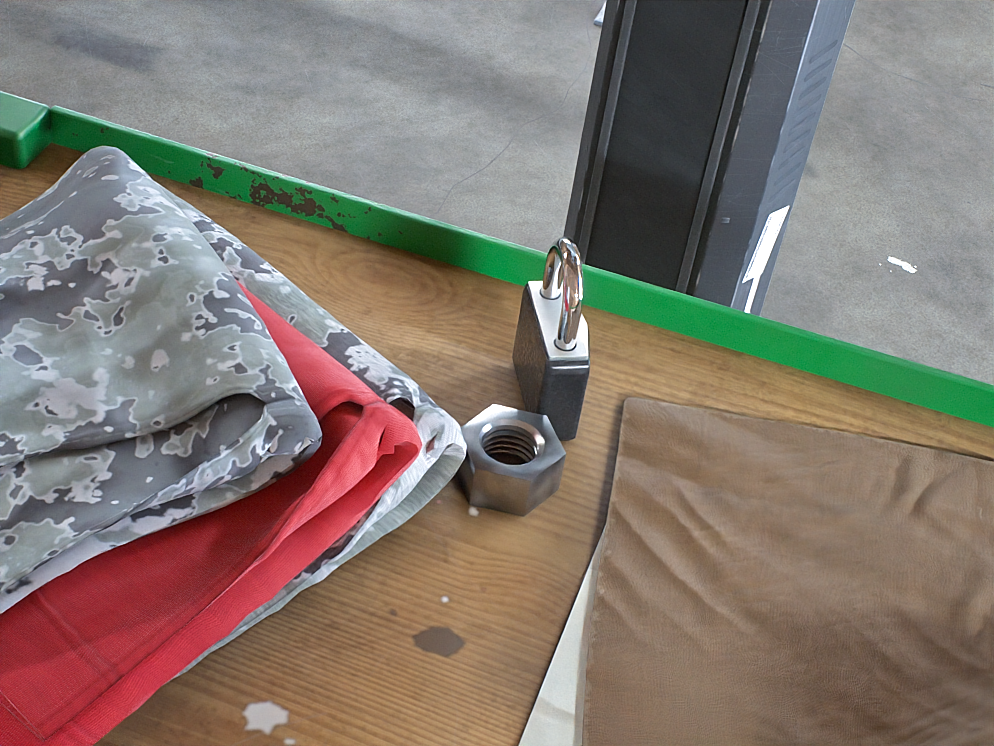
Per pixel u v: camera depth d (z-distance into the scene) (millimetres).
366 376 500
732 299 924
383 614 462
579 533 494
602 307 576
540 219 1976
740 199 875
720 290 918
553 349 501
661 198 898
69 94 2062
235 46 2194
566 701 446
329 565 465
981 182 2144
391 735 432
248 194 599
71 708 399
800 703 453
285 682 441
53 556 415
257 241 585
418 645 455
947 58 2383
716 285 915
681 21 833
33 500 431
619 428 531
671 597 476
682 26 834
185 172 602
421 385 536
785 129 851
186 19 2231
